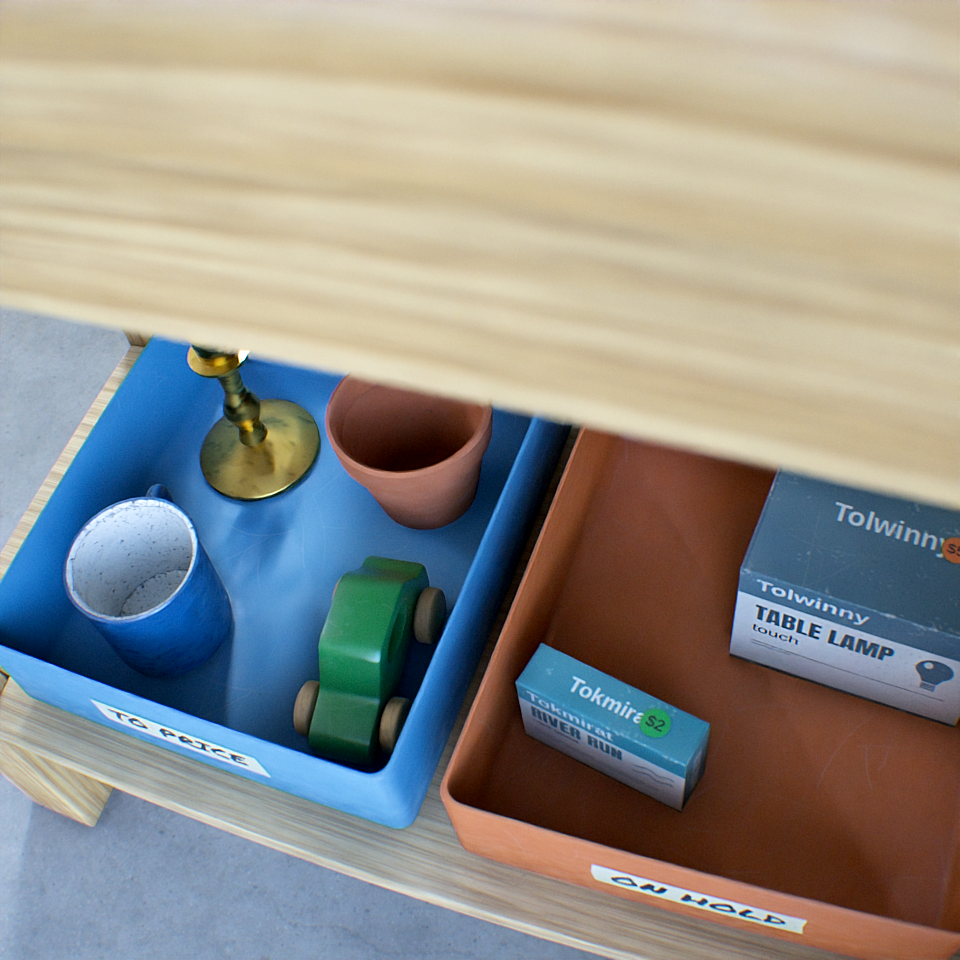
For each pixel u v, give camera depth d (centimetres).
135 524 71.2
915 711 64.0
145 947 81.5
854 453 21.3
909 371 19.1
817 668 64.9
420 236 20.8
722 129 14.9
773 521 61.6
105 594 72.2
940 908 57.8
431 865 63.5
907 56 14.0
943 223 14.7
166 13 16.6
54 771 80.7
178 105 18.0
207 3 16.5
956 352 18.3
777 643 64.6
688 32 14.6
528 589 64.3
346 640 64.9
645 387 22.0
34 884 85.1
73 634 74.5
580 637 70.4
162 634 67.2
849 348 19.2
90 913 83.4
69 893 84.4
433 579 73.9
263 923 81.9
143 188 22.3
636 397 22.3
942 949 51.4
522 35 15.0
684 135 15.2
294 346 24.9
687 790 61.4
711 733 65.8
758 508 74.0
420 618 68.8
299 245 22.2
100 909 83.5
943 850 59.8
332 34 15.9
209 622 70.0
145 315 26.0
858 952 55.7
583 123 15.7
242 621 73.7
